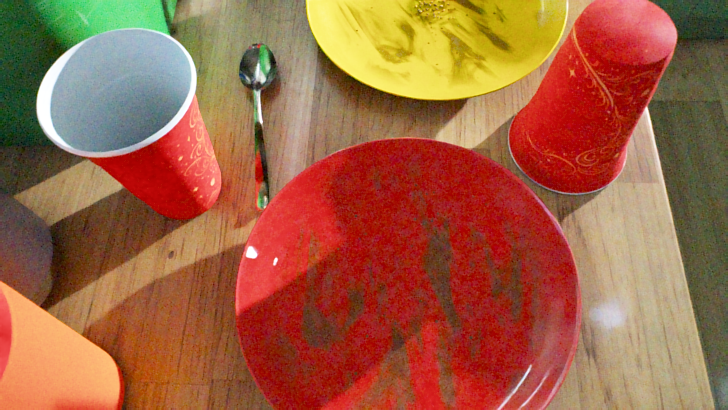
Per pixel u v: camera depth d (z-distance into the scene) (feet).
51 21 0.924
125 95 1.046
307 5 1.356
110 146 1.064
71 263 1.145
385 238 1.122
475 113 1.274
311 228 1.126
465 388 0.978
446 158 1.161
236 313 1.014
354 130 1.266
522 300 1.043
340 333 1.038
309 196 1.143
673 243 1.114
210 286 1.111
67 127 0.929
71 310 1.099
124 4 1.122
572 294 1.012
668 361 1.012
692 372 1.001
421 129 1.260
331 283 1.083
